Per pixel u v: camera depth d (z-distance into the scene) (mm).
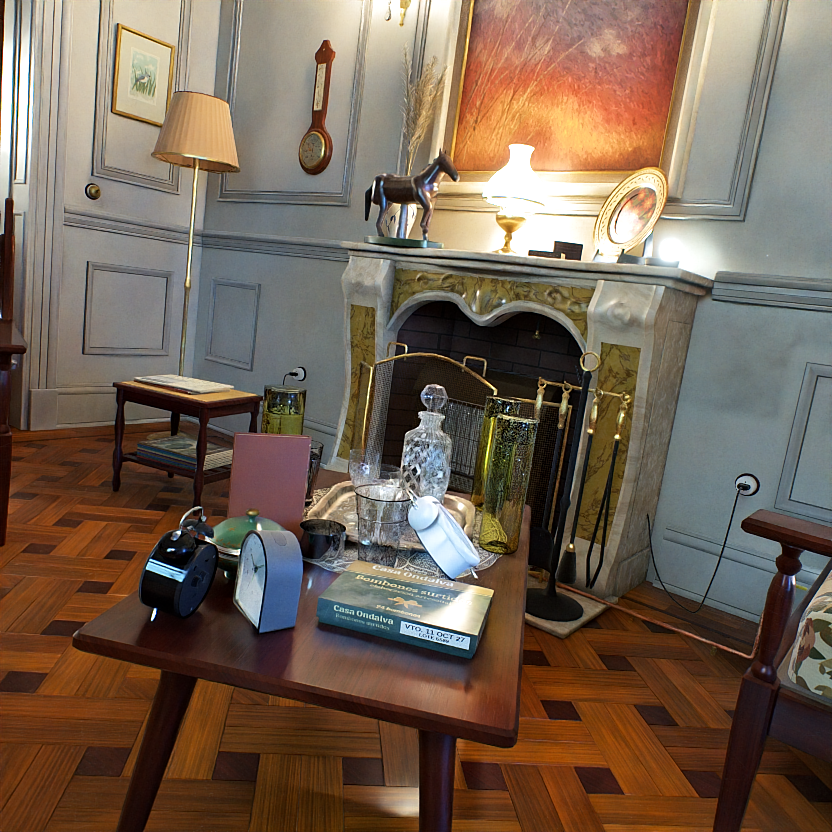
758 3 2160
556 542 2061
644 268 2064
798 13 2096
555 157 2584
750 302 2209
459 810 1232
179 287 3878
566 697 1643
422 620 882
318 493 1476
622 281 2138
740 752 1150
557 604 2050
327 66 3248
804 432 2142
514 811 1247
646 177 2259
